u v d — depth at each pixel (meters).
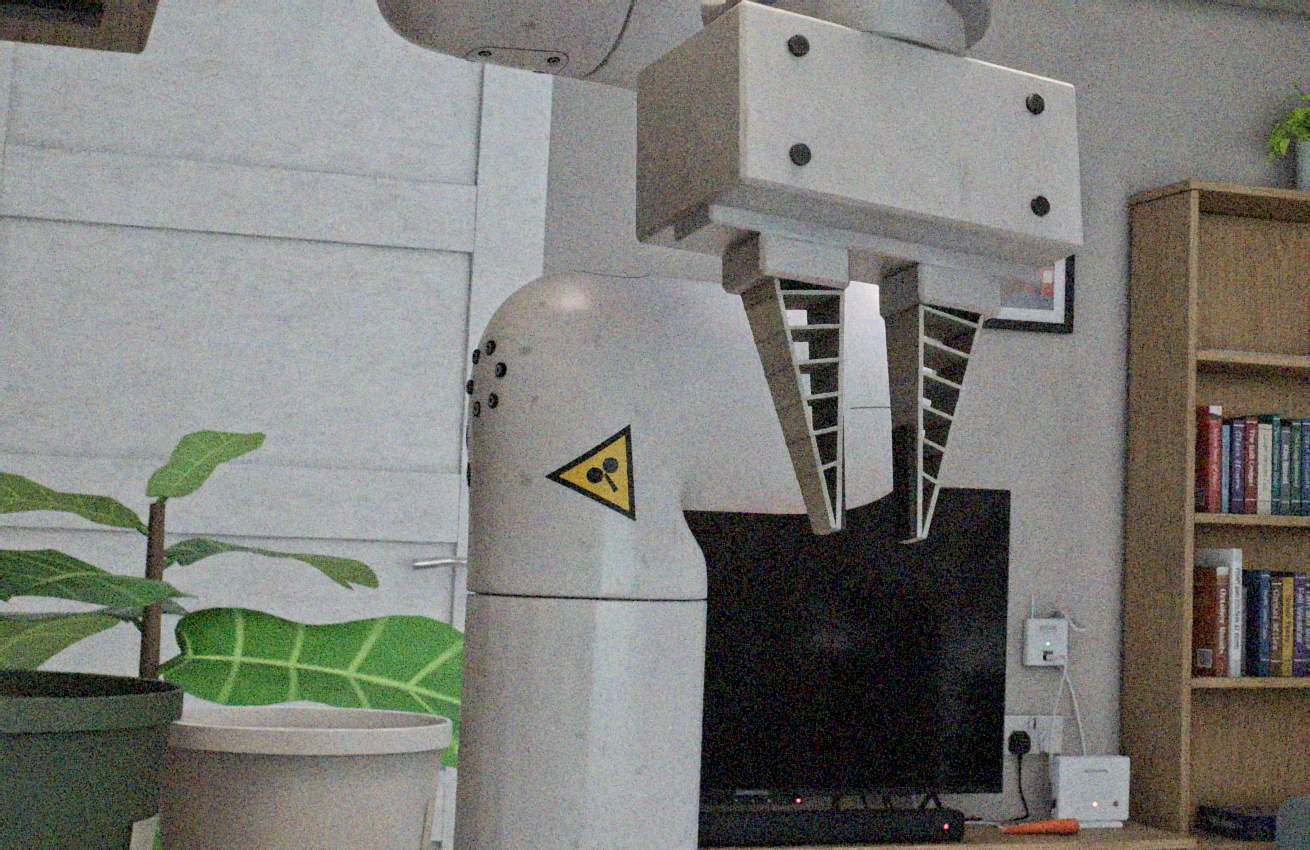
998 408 5.079
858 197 0.599
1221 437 5.009
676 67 0.619
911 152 0.615
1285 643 4.997
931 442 0.621
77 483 3.076
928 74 0.626
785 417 0.605
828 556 4.657
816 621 4.631
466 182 3.351
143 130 3.179
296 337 3.228
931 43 0.630
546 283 0.743
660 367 0.732
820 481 0.596
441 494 3.269
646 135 0.627
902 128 0.615
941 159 0.620
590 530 0.714
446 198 3.323
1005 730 4.985
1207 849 4.813
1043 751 5.001
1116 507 5.165
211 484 3.145
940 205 0.616
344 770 1.055
